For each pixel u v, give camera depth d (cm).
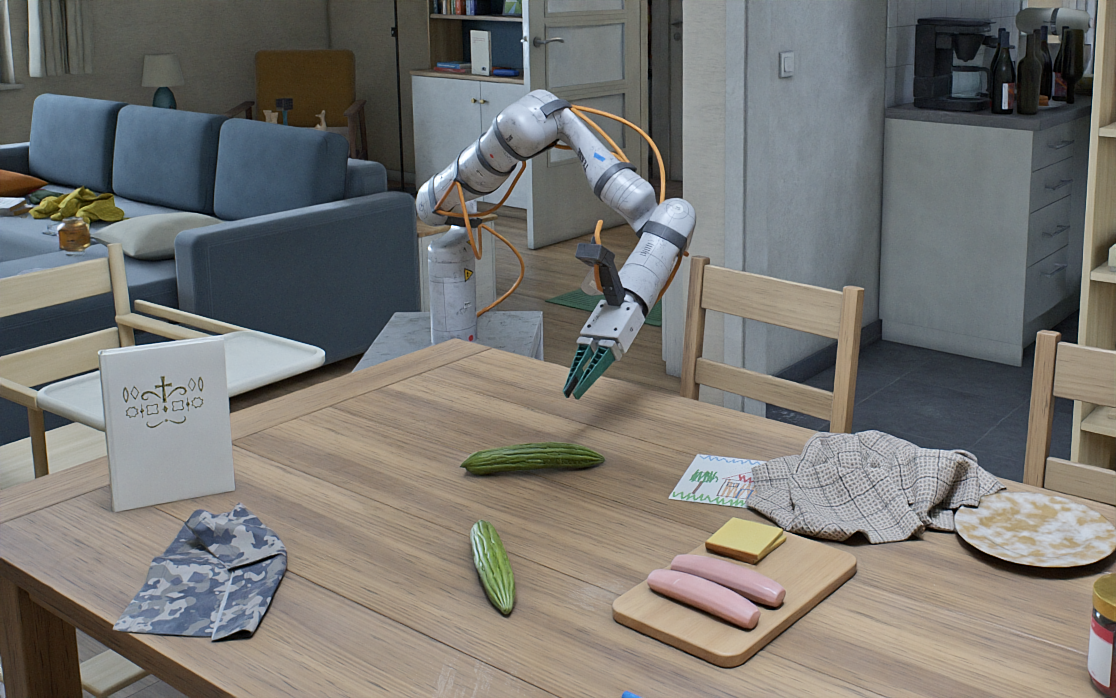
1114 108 265.1
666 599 128.8
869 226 450.5
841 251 433.8
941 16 483.4
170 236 399.6
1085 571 138.3
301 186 428.0
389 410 186.7
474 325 240.6
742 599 124.5
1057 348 184.9
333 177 428.0
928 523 147.6
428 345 238.2
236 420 182.0
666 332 421.7
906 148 447.5
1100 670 114.1
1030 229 427.2
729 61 350.7
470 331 239.5
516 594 132.6
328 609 129.0
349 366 429.7
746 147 352.9
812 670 118.6
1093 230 261.3
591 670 118.3
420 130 710.8
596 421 183.0
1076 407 268.2
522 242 621.9
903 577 136.9
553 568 138.4
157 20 709.0
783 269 400.5
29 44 641.5
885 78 448.5
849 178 433.2
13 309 216.0
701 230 366.6
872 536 146.0
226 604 128.8
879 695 114.6
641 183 196.2
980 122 429.3
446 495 157.1
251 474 162.9
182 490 154.6
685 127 364.6
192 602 129.5
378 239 426.2
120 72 693.4
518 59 712.8
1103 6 252.7
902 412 389.6
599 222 178.1
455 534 146.4
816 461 161.6
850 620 127.8
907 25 458.3
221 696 114.8
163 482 153.3
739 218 356.4
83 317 355.7
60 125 521.7
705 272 231.1
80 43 656.8
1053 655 121.3
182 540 143.4
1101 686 114.6
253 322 386.8
